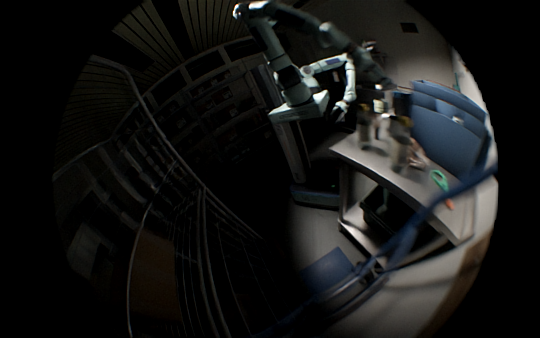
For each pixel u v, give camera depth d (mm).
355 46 185
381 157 344
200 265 265
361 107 306
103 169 913
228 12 523
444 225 101
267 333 98
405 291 152
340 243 930
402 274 274
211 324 130
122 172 1504
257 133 2592
